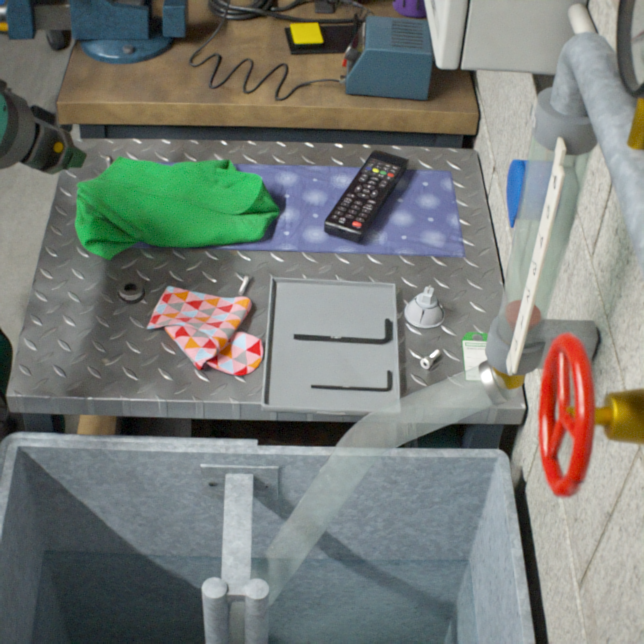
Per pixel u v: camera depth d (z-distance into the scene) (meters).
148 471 1.312
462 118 1.634
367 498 1.358
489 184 1.572
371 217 1.485
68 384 1.280
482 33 1.081
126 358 1.314
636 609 0.881
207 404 1.278
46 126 1.266
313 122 1.634
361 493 1.351
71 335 1.335
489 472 1.329
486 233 1.513
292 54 1.708
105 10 1.643
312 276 1.432
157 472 1.314
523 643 1.134
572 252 1.134
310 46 1.712
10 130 1.180
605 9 1.004
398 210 1.534
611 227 0.993
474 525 1.406
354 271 1.443
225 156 1.599
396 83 1.617
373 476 1.327
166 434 1.685
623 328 0.954
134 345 1.330
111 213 1.468
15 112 1.191
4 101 1.129
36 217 2.784
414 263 1.461
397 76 1.608
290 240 1.476
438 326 1.382
